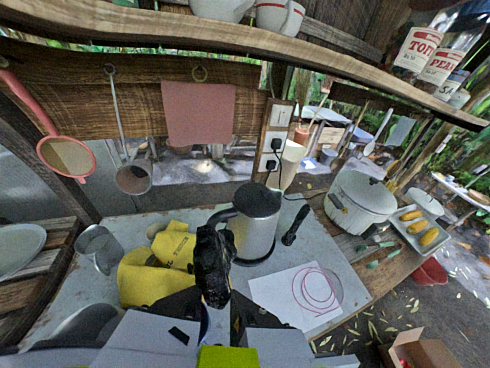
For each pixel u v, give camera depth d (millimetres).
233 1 149
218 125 363
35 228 365
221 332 325
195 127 347
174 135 347
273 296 405
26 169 591
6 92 278
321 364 83
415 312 1030
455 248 1607
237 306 117
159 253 392
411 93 262
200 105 320
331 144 2710
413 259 547
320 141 2580
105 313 275
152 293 311
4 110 230
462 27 325
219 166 2151
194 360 61
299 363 73
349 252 545
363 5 315
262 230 374
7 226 353
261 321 102
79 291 320
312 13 306
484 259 1520
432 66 331
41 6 90
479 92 902
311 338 337
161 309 86
